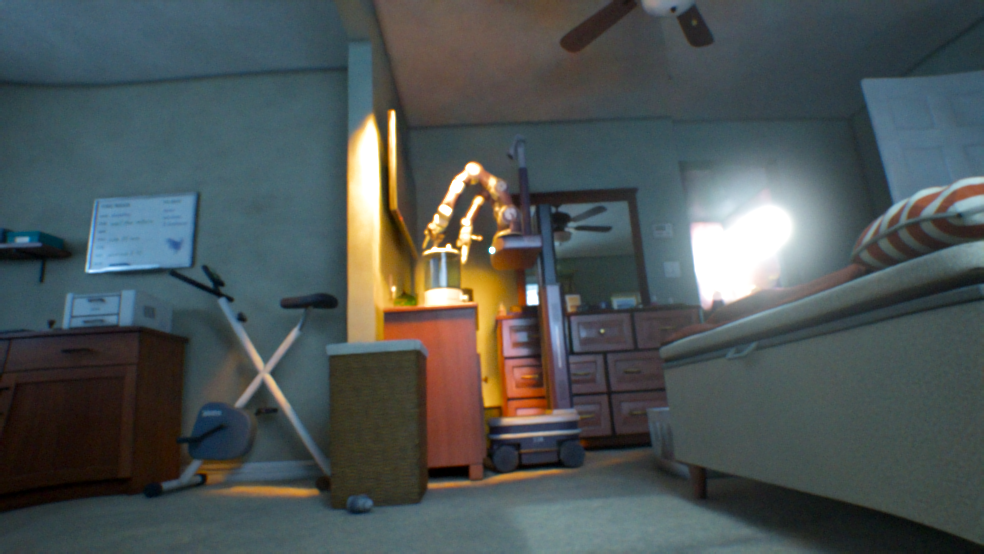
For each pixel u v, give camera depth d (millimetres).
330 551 1242
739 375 1205
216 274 2760
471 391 2406
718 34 3301
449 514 1618
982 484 623
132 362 2477
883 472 759
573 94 3874
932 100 3077
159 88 3333
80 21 2815
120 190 3159
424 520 1552
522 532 1326
